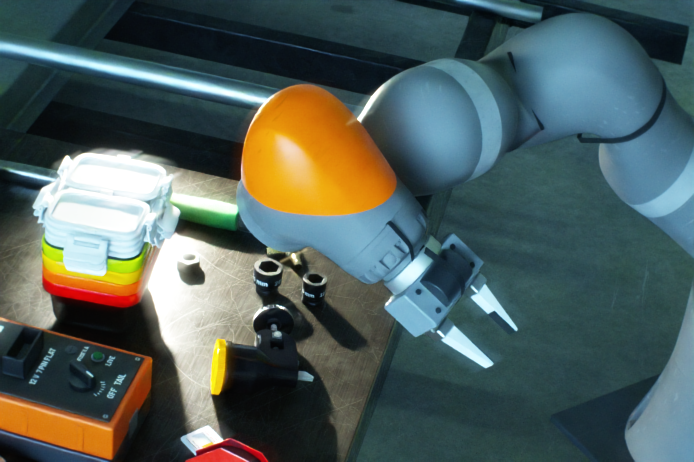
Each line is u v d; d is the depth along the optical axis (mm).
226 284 2161
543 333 3123
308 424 1946
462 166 1678
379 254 1567
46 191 2024
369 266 1576
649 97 1810
